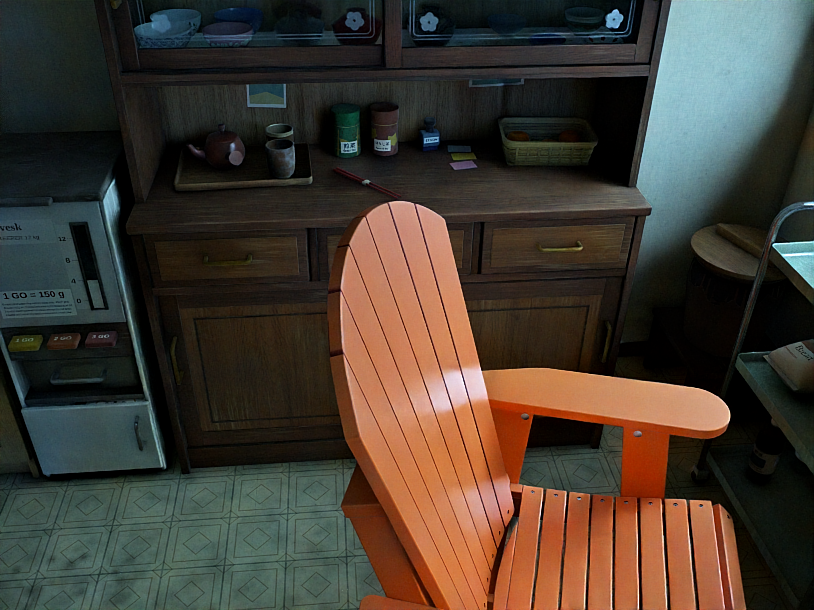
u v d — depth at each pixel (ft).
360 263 3.272
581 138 6.974
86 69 6.480
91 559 6.471
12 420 6.709
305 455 7.356
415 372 3.719
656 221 7.828
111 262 5.909
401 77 5.651
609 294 6.581
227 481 7.190
